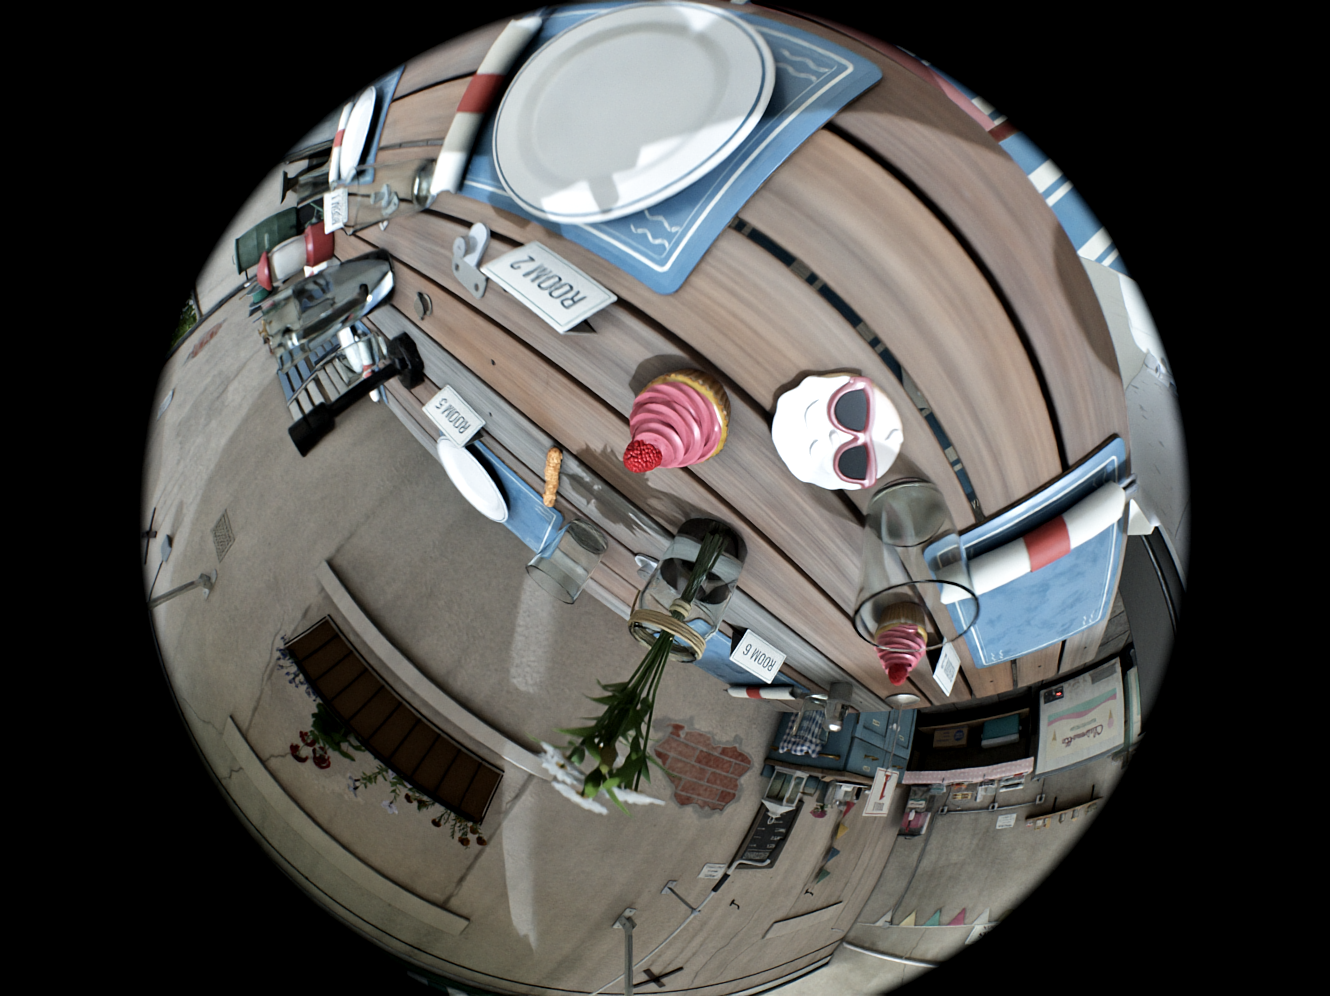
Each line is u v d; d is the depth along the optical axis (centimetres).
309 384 66.3
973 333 8.1
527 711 83.0
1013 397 8.3
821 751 94.1
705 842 80.8
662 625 20.8
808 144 5.4
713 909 57.7
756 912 59.1
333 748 31.1
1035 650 14.8
